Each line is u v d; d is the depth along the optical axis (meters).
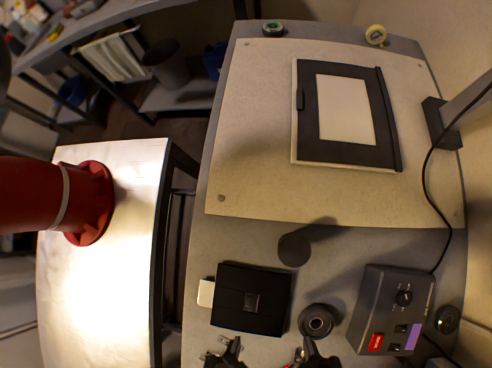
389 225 0.259
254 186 0.299
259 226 0.305
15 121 1.009
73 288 0.284
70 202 0.245
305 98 0.311
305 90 0.315
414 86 0.313
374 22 0.590
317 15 0.823
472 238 0.237
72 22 0.481
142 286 0.274
